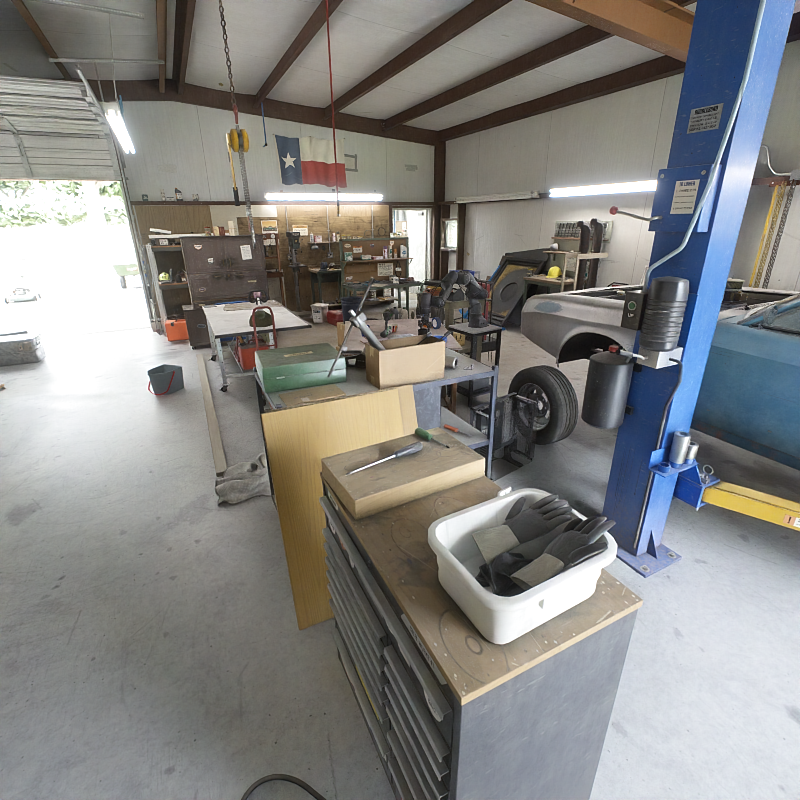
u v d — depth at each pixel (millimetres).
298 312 9212
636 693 1806
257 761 1596
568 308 3540
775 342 2341
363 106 8103
